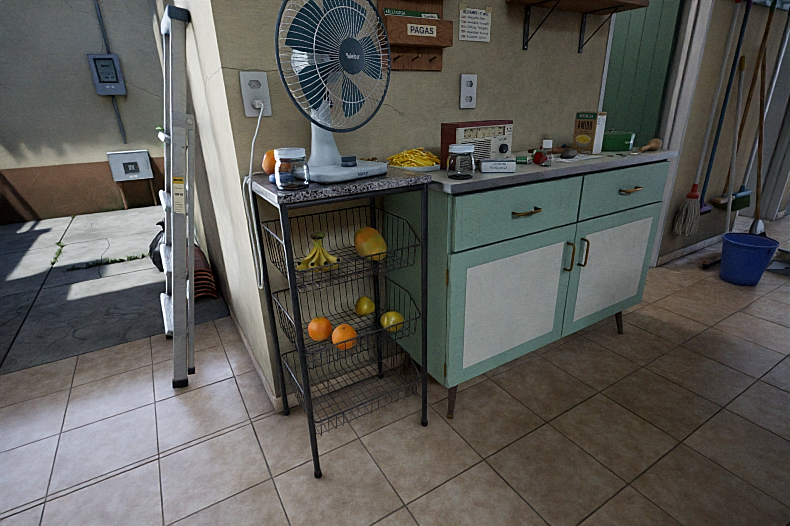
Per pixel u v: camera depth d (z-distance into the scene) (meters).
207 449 1.366
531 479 1.228
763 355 1.778
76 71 4.123
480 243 1.232
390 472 1.264
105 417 1.520
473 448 1.345
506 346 1.455
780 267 2.657
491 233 1.243
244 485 1.233
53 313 2.314
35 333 2.110
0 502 1.196
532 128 1.760
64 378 1.748
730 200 2.695
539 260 1.404
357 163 1.142
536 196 1.299
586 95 1.874
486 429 1.419
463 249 1.203
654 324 2.042
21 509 1.174
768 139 3.519
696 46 2.255
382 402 1.560
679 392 1.570
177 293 1.564
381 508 1.152
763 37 2.481
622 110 2.621
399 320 1.316
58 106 4.132
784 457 1.277
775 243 2.369
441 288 1.262
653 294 2.351
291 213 1.318
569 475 1.237
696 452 1.304
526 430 1.410
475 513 1.131
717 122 2.585
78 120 4.246
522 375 1.692
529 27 1.588
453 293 1.237
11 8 3.757
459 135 1.227
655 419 1.442
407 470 1.269
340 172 1.016
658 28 2.354
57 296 2.526
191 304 1.606
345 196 1.016
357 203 1.431
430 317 1.356
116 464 1.317
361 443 1.375
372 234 1.247
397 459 1.309
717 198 2.815
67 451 1.371
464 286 1.252
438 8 1.355
